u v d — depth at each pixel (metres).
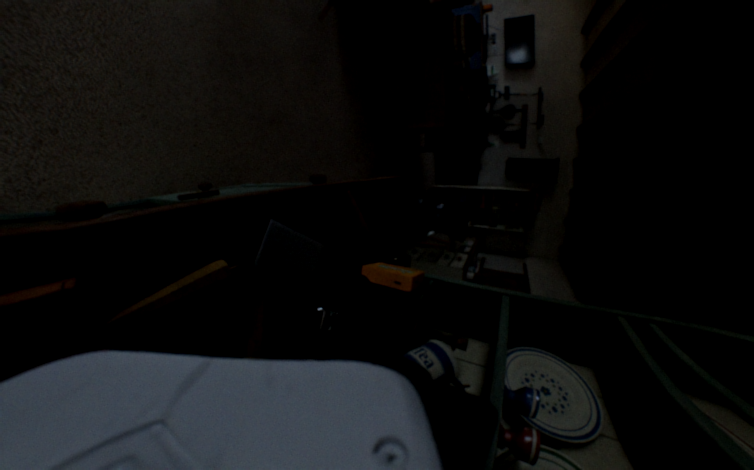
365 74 1.803
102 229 0.145
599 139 2.183
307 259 0.365
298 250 0.346
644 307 1.087
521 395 0.322
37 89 0.467
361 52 1.708
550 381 0.454
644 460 0.270
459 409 0.057
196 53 0.757
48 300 0.112
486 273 2.995
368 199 0.509
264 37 0.998
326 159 1.563
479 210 0.455
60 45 0.485
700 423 0.220
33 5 0.460
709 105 0.817
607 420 0.354
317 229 0.381
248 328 0.116
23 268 0.115
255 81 1.019
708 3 0.778
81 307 0.123
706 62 0.794
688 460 0.225
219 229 0.239
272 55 1.064
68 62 0.495
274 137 1.180
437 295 0.661
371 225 0.535
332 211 0.408
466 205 0.500
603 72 1.831
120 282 0.159
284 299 0.335
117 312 0.157
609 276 1.742
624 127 1.616
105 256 0.148
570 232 3.101
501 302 0.529
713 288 0.779
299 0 1.112
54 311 0.123
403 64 1.598
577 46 2.459
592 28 2.212
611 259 1.650
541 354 0.517
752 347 0.328
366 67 1.800
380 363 0.074
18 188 0.462
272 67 1.082
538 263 3.317
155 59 0.645
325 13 1.229
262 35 0.986
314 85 1.358
